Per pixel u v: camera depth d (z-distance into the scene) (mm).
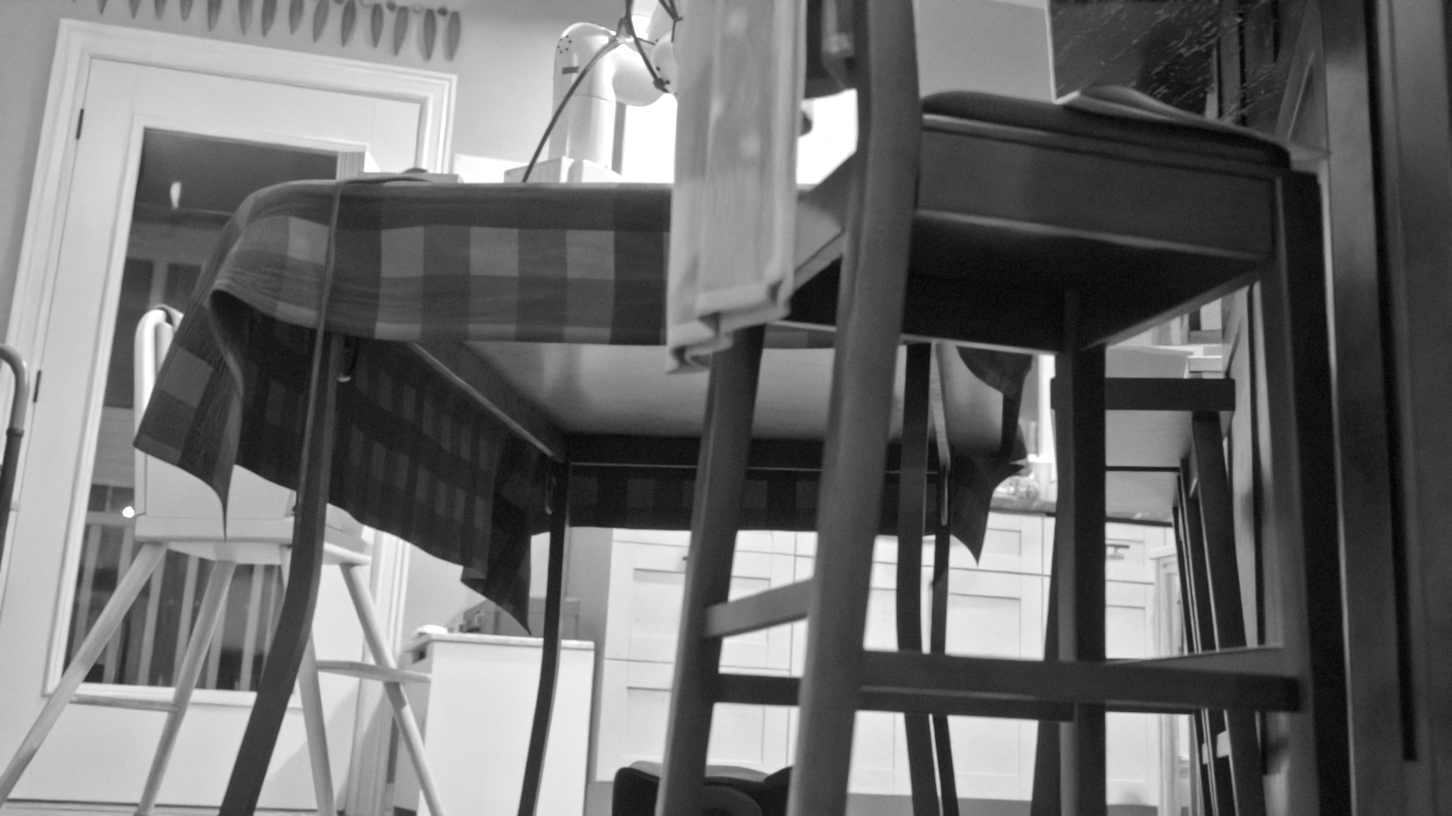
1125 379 2333
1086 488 1721
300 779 5023
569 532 5416
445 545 3126
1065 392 1750
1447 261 1113
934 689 1248
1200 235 1404
